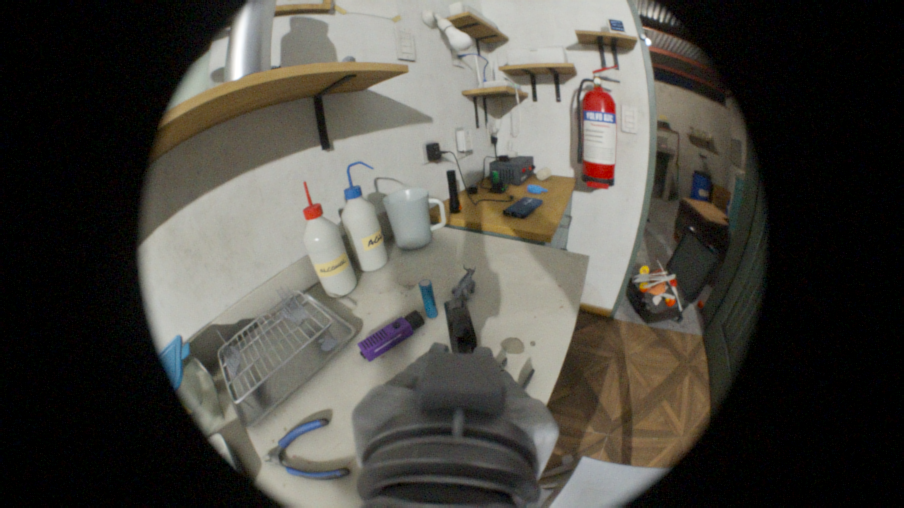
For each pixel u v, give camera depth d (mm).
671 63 1599
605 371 882
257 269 347
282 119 328
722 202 1874
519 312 341
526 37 753
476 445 52
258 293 333
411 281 439
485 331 318
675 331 907
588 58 667
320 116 387
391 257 524
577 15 559
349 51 388
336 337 321
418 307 376
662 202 2614
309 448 155
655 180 2904
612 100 625
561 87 811
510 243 523
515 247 506
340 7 301
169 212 162
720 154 1760
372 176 557
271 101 265
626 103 679
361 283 447
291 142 361
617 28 453
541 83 849
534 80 855
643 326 1039
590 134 729
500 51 855
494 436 57
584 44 636
